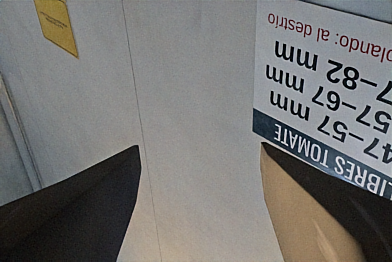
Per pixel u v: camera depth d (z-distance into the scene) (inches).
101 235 4.38
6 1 72.33
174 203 53.75
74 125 72.36
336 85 26.59
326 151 29.61
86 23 51.44
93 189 4.11
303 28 26.71
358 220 3.09
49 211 3.47
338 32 24.89
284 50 28.69
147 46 42.61
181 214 53.50
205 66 36.50
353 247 2.87
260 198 38.47
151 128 49.79
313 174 4.19
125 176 5.01
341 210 3.28
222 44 33.54
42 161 104.75
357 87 25.47
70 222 3.67
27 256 3.03
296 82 29.07
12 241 2.95
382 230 2.92
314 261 3.71
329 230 3.28
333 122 28.03
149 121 49.42
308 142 30.60
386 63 23.40
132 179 5.27
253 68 31.94
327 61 26.36
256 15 29.32
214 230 48.27
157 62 42.41
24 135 108.28
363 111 25.86
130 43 45.06
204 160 43.38
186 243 56.19
